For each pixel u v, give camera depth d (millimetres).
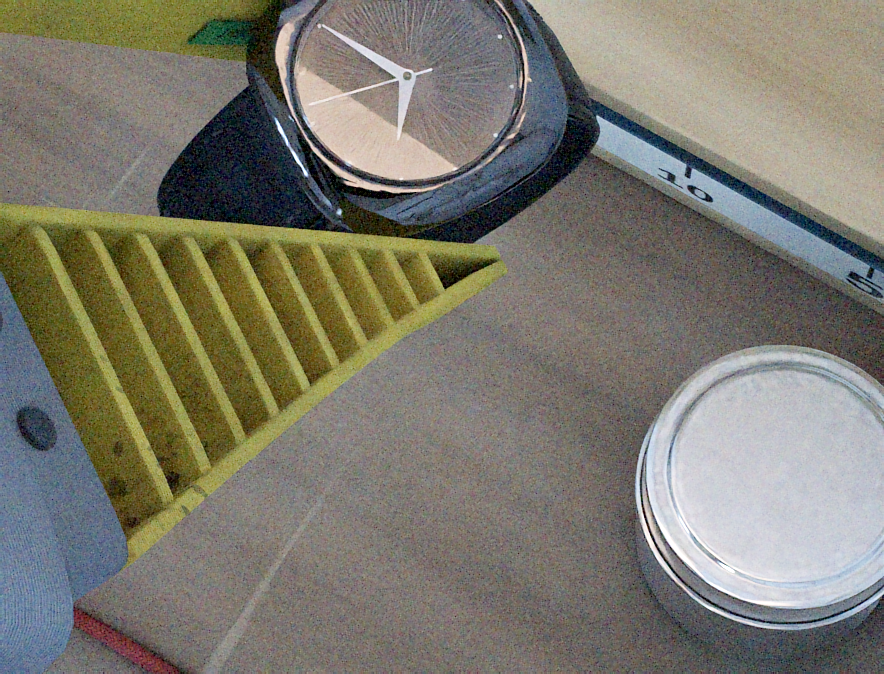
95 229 264
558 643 613
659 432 584
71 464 236
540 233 653
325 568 620
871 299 640
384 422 634
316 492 628
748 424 584
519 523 624
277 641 614
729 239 652
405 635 614
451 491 628
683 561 573
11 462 216
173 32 329
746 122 624
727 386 587
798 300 646
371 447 632
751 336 642
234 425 265
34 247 253
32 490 216
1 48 673
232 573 620
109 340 260
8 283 254
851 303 645
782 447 582
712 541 573
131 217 270
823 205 616
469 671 611
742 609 575
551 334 643
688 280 648
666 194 656
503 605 617
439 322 644
